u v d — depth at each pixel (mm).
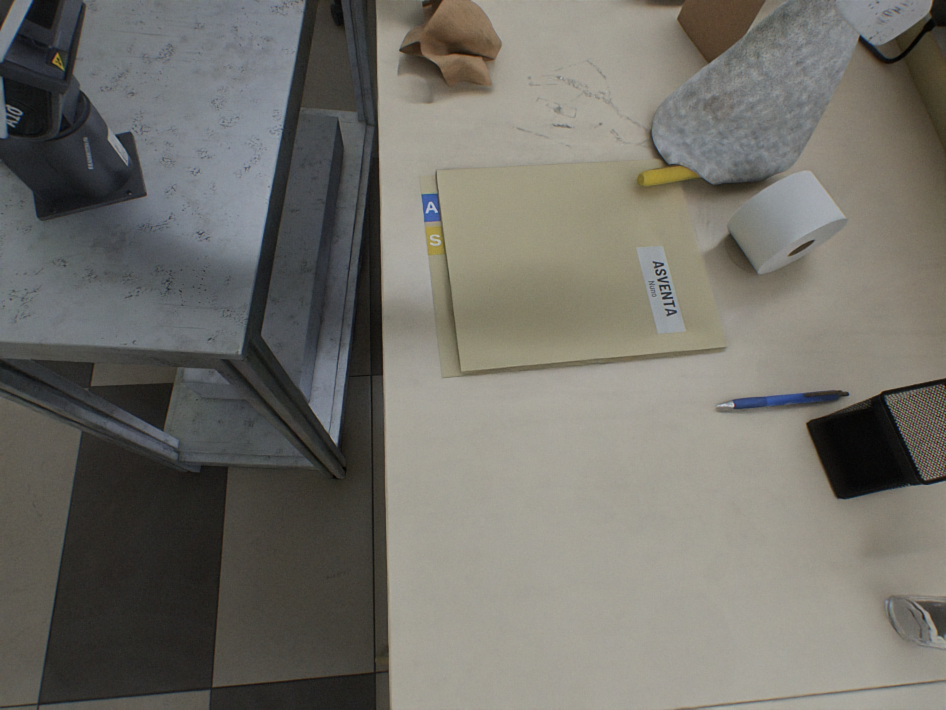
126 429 895
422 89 671
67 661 1073
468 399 545
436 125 655
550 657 474
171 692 1071
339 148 1291
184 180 582
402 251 594
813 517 533
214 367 560
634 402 558
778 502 535
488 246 595
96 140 516
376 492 1228
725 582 506
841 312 614
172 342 522
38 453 1197
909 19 397
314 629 1127
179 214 568
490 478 521
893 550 529
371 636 1131
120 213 563
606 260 601
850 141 700
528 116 671
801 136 623
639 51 722
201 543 1163
